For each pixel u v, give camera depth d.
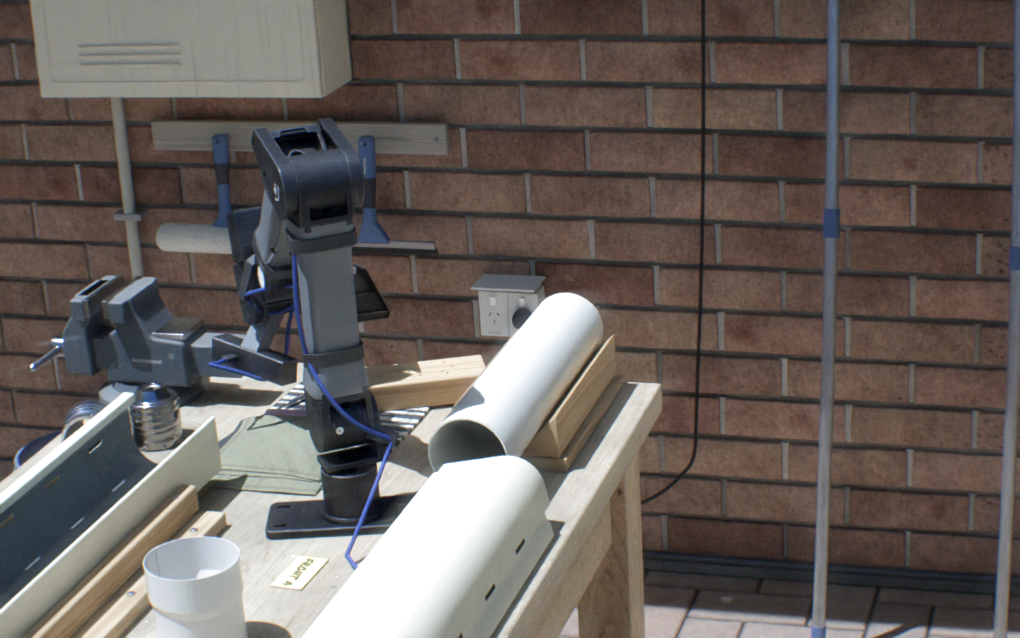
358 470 2.080
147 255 3.957
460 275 3.759
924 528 3.643
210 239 3.787
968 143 3.373
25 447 3.964
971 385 3.521
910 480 3.624
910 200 3.444
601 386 2.359
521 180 3.654
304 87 3.560
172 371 2.437
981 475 3.574
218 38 3.578
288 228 2.022
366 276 2.374
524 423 2.124
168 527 2.049
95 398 4.118
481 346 3.796
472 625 1.817
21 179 3.988
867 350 3.559
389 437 2.078
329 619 1.757
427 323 3.815
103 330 2.502
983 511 3.597
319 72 3.543
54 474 2.070
